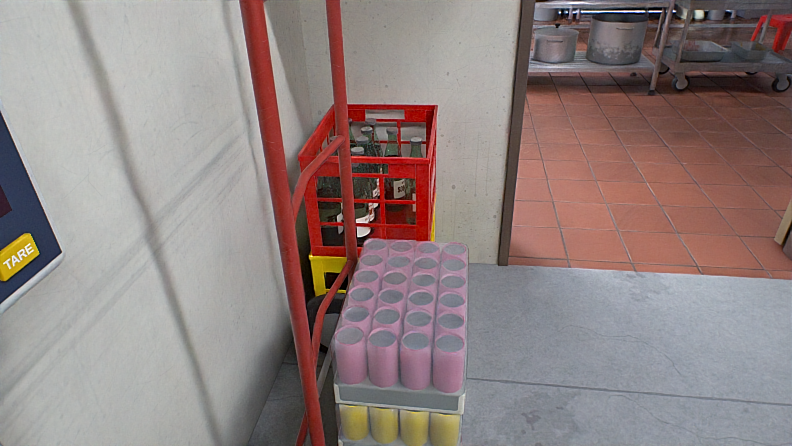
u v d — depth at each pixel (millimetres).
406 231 1368
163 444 817
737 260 1680
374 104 1442
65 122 587
